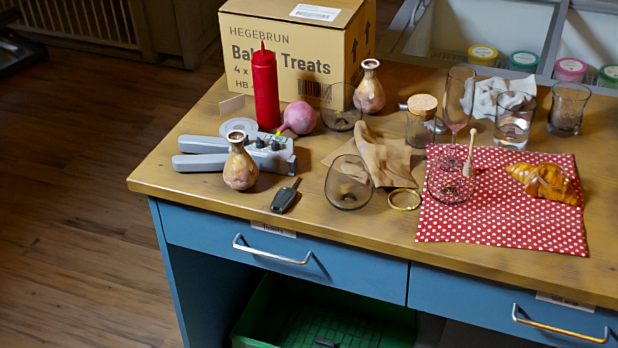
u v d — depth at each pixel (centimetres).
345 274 141.3
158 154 149.8
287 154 141.3
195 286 177.1
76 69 360.0
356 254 136.4
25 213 274.0
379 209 133.8
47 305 237.0
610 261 121.4
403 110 159.7
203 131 155.9
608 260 121.6
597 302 117.3
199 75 351.1
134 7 343.9
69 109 330.9
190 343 181.6
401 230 129.1
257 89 149.1
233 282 200.5
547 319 128.2
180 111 326.4
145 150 303.6
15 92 344.5
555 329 123.8
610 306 116.8
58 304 237.1
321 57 152.4
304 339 208.8
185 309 174.4
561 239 125.6
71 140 311.2
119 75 353.8
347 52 151.1
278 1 156.7
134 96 337.9
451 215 131.5
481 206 133.4
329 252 139.0
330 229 130.4
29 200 280.1
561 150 146.1
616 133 150.1
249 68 161.6
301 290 220.2
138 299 237.7
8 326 230.5
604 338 121.9
